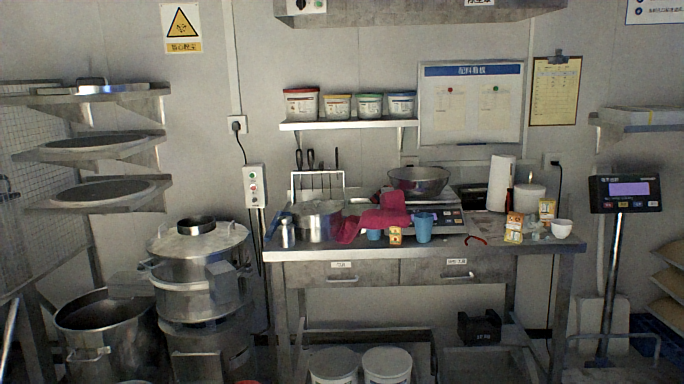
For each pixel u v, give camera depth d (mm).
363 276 1683
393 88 2130
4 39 2076
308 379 2122
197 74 2115
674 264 2075
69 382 1944
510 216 1605
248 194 1798
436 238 1701
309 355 2155
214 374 1869
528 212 1818
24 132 2189
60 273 2385
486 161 2203
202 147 2206
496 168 1919
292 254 1628
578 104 2146
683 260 2069
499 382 1930
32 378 1959
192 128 2181
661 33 2061
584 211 2285
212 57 2095
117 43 2079
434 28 2059
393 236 1647
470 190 2100
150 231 2321
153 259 1787
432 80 2110
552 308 2429
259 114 2163
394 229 1638
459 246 1621
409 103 1989
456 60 2095
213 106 2154
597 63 2096
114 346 1865
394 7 1551
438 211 1769
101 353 1834
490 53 2086
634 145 2196
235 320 1929
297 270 1677
